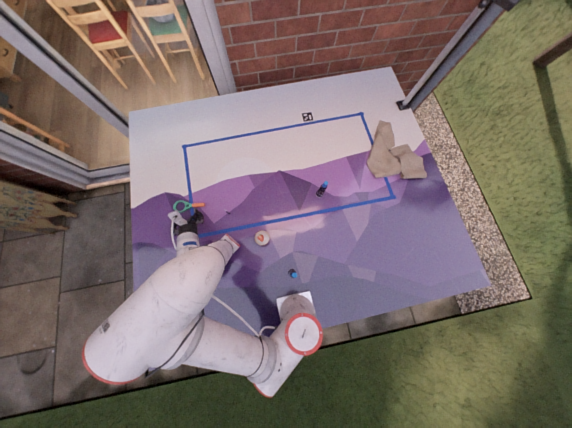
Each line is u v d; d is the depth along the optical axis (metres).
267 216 0.850
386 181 0.893
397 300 0.767
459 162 1.920
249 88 1.131
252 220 0.845
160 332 0.286
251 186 0.884
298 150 0.931
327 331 1.542
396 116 0.982
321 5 0.813
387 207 0.862
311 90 1.020
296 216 0.850
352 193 0.878
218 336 0.391
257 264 0.799
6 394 1.424
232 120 0.971
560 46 2.027
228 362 0.402
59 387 1.438
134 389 1.491
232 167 0.907
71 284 1.620
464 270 0.797
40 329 1.534
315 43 0.958
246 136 0.949
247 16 0.800
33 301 1.585
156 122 0.967
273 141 0.942
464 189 1.849
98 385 1.444
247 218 0.847
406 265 0.801
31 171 1.435
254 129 0.959
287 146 0.936
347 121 0.973
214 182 0.888
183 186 0.883
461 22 0.993
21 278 1.629
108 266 1.658
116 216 1.767
